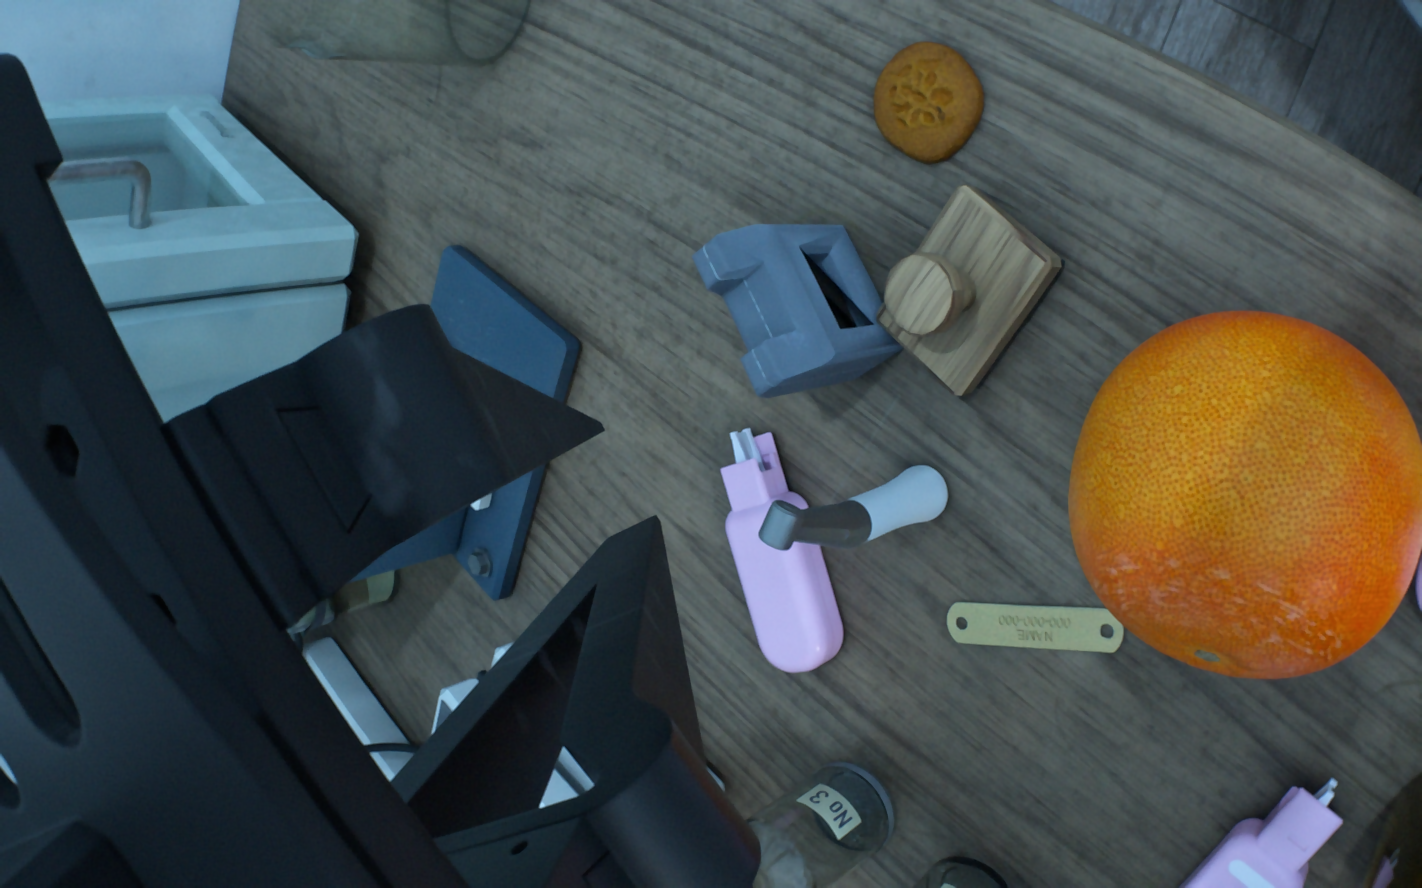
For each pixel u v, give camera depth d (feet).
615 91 1.380
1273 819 0.852
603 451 1.530
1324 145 0.771
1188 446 0.644
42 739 0.180
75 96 2.110
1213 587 0.637
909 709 1.223
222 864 0.174
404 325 0.293
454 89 1.641
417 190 1.765
